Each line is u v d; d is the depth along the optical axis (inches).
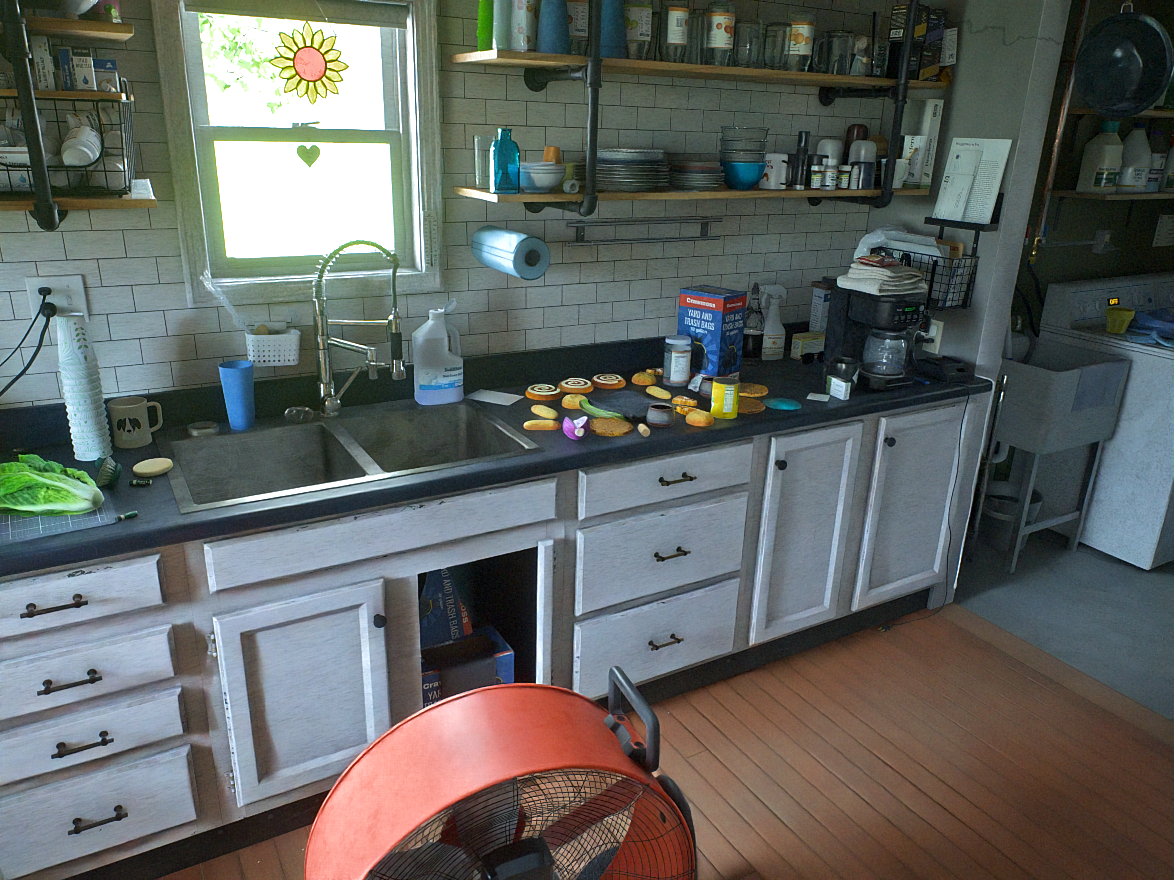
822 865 84.08
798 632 116.67
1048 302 149.25
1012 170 108.55
